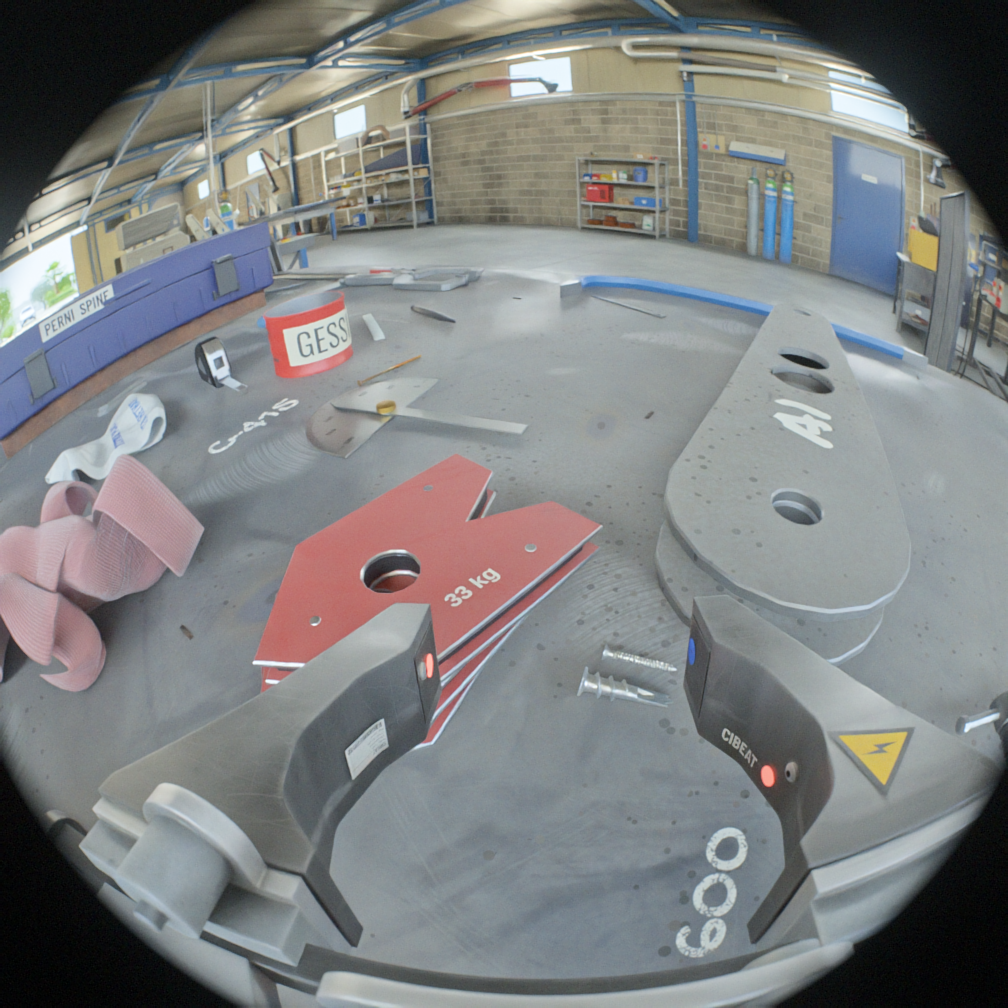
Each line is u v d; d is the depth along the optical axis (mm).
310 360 539
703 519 239
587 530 235
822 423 313
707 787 175
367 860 158
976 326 3224
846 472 265
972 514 289
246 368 603
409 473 370
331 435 422
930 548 267
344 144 10313
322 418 450
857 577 198
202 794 57
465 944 130
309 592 212
